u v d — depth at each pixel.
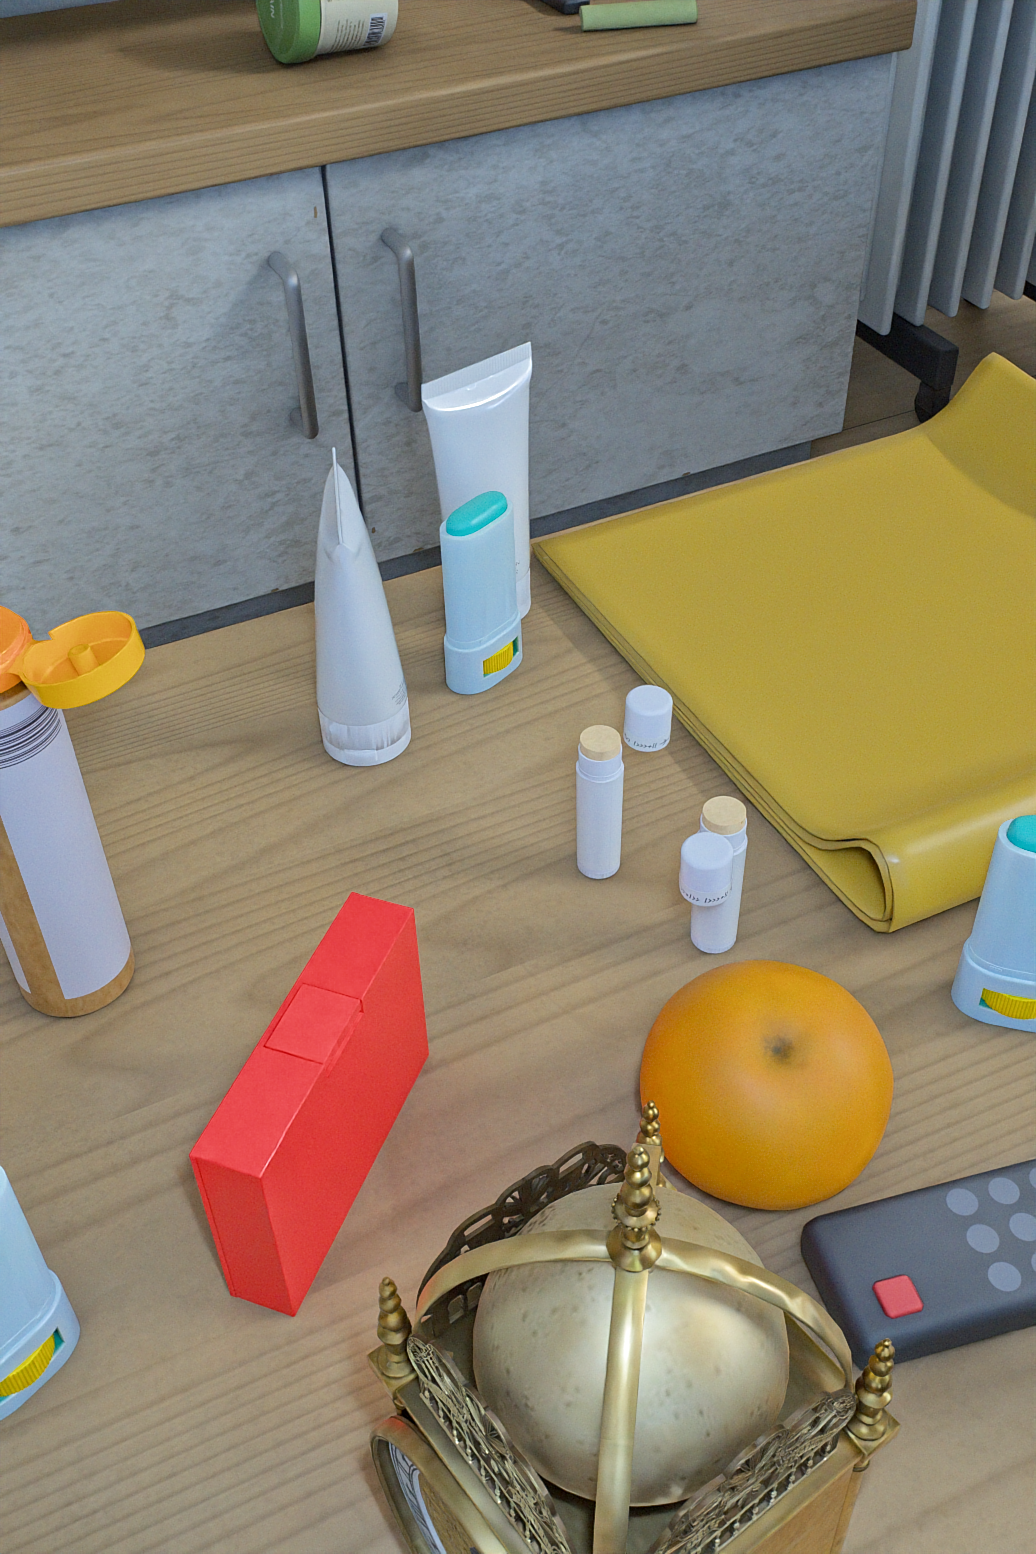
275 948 0.522
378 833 0.563
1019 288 1.600
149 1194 0.451
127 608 1.256
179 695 0.627
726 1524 0.274
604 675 0.629
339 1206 0.436
